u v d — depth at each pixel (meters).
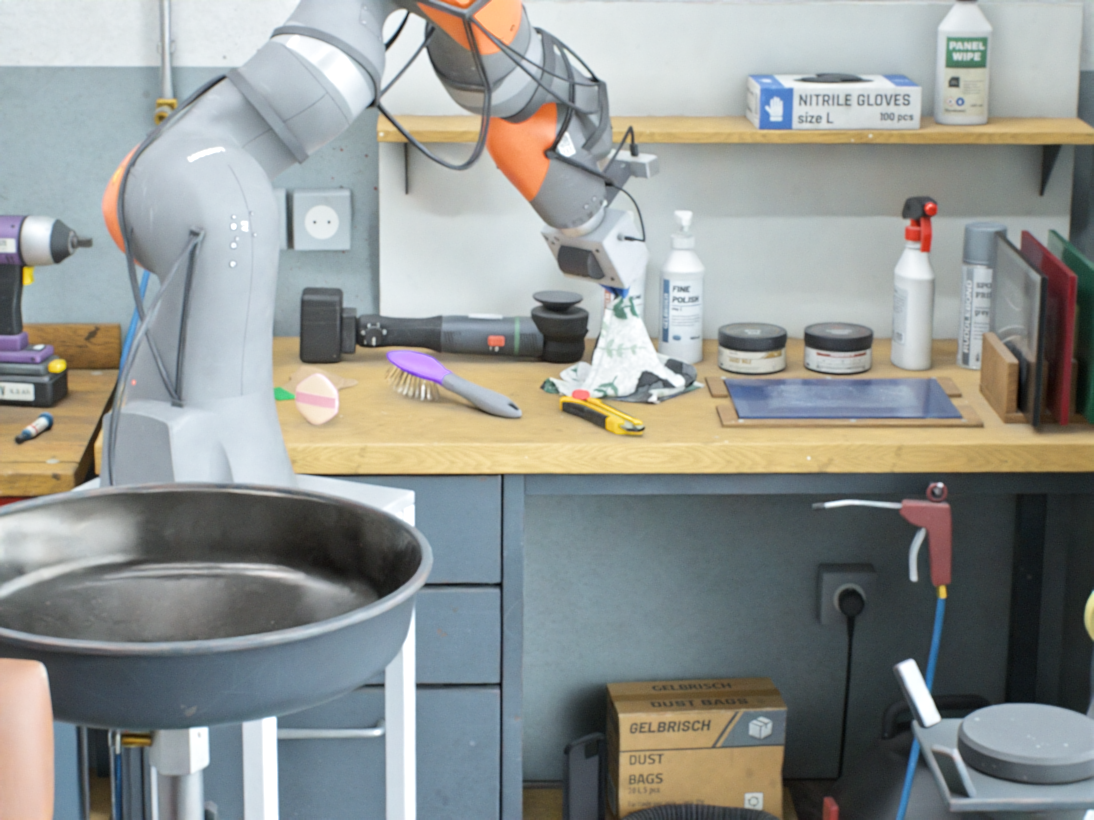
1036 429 3.516
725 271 3.961
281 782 3.552
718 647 4.148
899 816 3.574
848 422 3.514
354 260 3.964
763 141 3.776
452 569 3.484
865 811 3.787
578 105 3.384
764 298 3.975
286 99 3.041
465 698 3.532
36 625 2.212
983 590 4.142
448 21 3.127
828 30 3.874
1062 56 3.898
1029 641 4.104
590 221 3.541
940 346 3.956
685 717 3.976
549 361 3.843
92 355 3.962
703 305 3.973
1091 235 3.972
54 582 2.268
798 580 4.125
